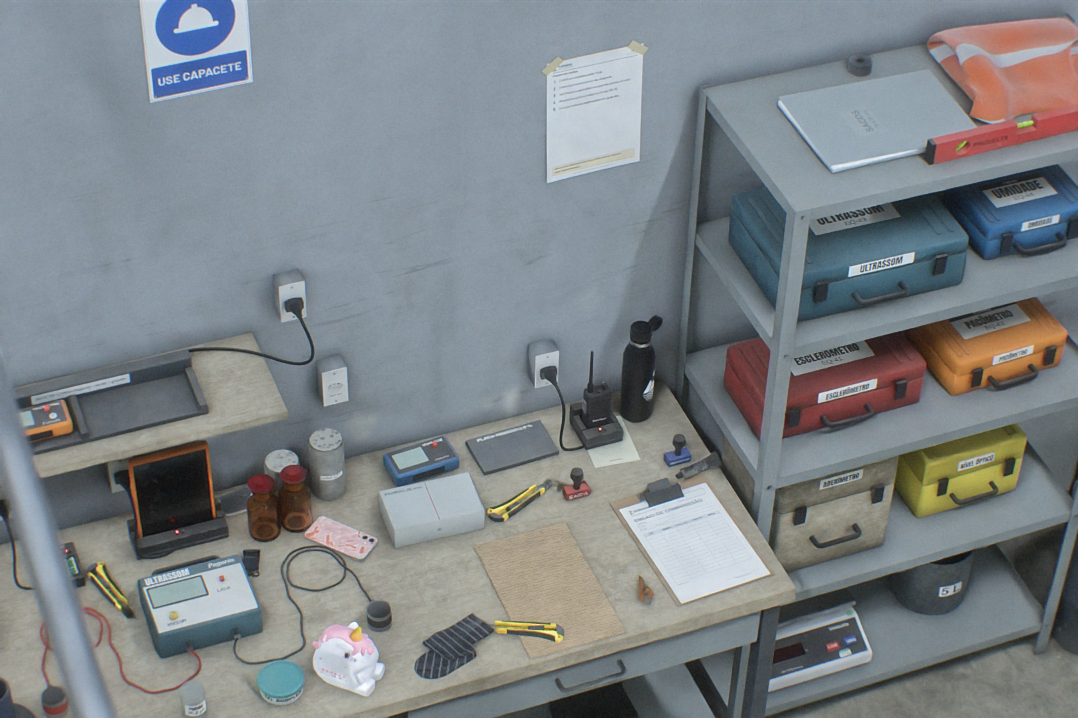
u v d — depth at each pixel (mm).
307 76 4315
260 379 4562
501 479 4962
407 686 4515
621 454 5030
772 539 5139
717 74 4702
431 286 4783
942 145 4484
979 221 4831
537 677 4640
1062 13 4941
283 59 4269
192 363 4593
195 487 4718
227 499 4864
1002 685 5658
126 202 4343
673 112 4724
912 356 5011
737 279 4789
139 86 4184
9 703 4199
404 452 4955
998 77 4648
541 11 4425
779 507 5060
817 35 4736
